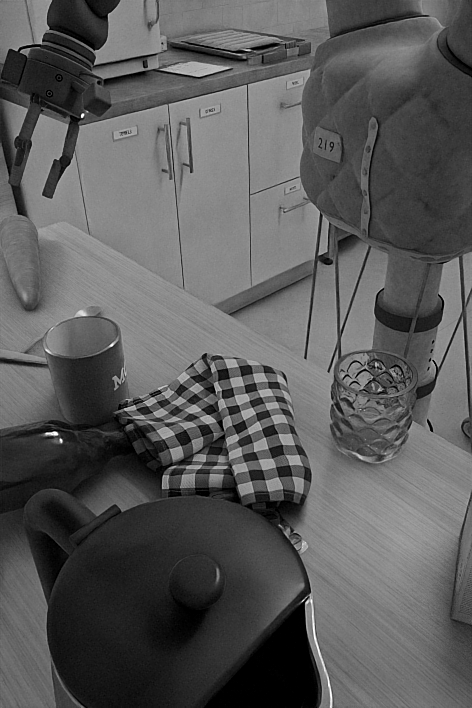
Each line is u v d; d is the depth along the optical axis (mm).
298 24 2931
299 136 2392
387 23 973
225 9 2646
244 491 585
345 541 584
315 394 754
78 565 306
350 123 958
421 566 560
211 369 723
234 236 2385
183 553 305
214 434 674
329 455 673
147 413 711
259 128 2246
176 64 2205
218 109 2095
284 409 674
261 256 2529
